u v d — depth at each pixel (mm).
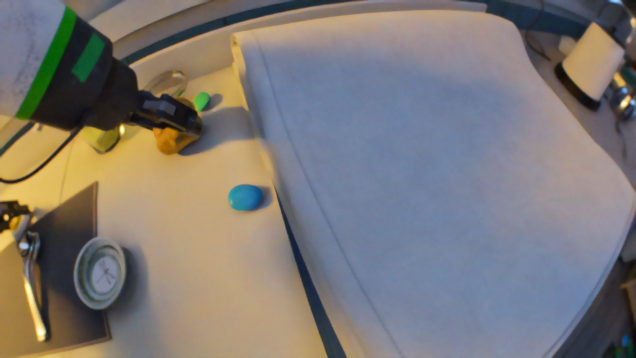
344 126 280
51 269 239
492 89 325
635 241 799
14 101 81
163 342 215
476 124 295
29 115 103
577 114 384
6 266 226
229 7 359
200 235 278
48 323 196
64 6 93
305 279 225
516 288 170
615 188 199
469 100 311
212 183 312
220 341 221
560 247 179
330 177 251
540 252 183
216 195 303
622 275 889
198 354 212
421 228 229
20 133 296
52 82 105
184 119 262
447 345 153
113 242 248
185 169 324
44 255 249
